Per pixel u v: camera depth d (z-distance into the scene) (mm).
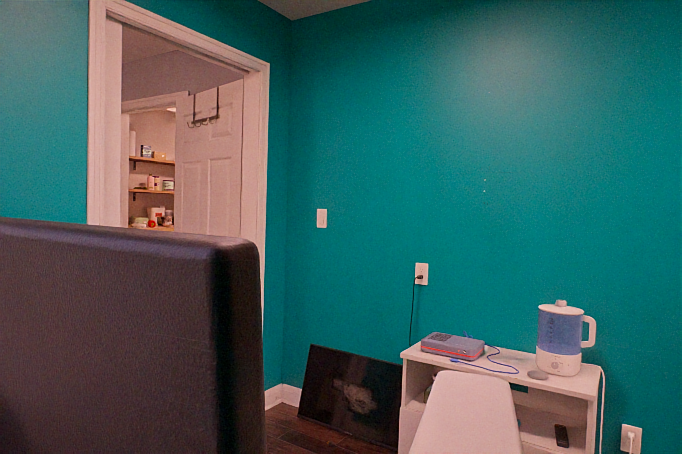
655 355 1831
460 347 1941
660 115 1807
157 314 97
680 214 1778
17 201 1598
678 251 1784
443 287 2312
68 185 1741
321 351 2698
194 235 99
